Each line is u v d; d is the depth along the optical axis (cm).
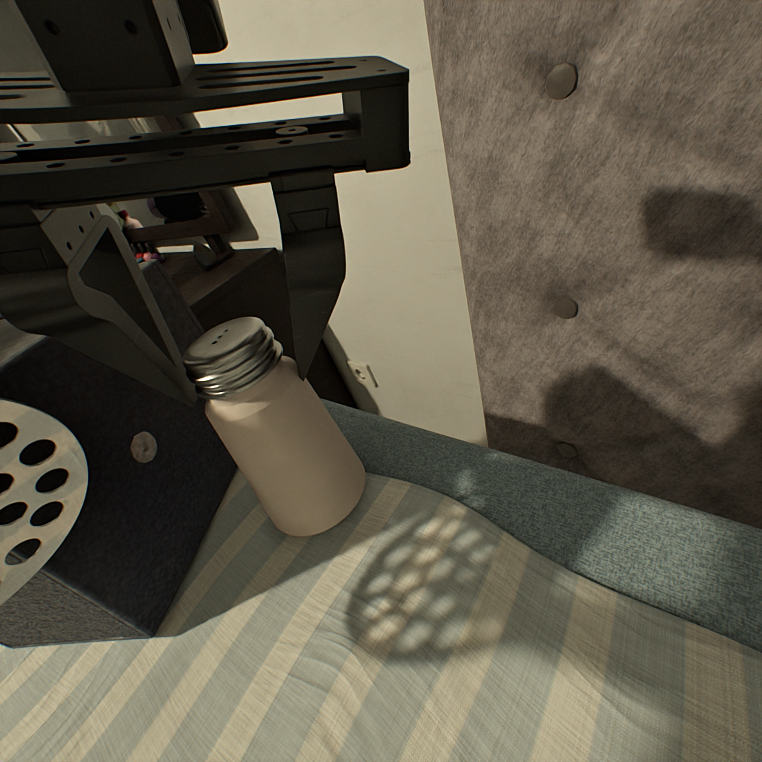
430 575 17.8
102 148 12.3
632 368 40.5
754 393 34.7
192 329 25.3
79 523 16.8
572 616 14.9
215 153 11.2
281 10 59.6
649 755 12.0
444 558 18.1
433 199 65.5
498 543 17.8
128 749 16.6
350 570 19.2
